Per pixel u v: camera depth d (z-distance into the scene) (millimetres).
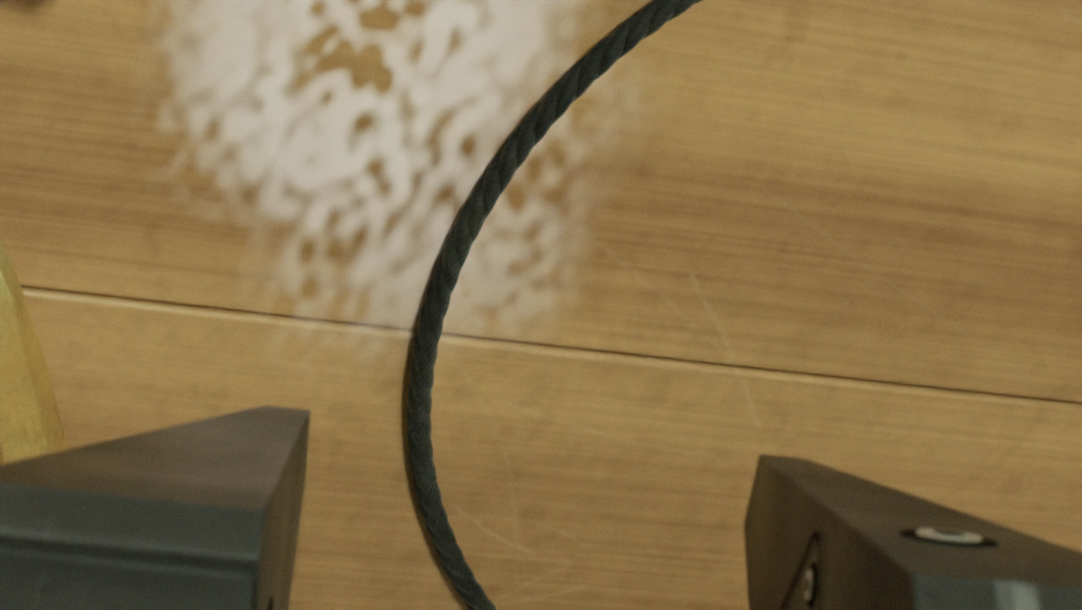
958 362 552
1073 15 512
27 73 469
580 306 523
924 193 527
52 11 464
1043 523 582
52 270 492
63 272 492
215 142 485
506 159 494
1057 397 563
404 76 485
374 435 528
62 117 475
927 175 524
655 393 538
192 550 197
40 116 474
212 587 197
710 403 543
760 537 282
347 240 502
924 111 516
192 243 495
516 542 551
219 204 492
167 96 478
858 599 222
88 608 195
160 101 478
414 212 502
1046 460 572
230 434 255
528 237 511
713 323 532
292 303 507
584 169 506
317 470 530
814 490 256
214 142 485
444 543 540
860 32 503
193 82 477
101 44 469
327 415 523
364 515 539
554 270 517
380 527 541
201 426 260
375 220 501
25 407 483
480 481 541
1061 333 554
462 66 487
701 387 540
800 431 552
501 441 536
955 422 561
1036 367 557
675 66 498
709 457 551
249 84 479
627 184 510
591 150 504
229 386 514
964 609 198
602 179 508
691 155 509
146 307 501
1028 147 526
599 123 501
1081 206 537
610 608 567
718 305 530
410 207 502
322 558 542
